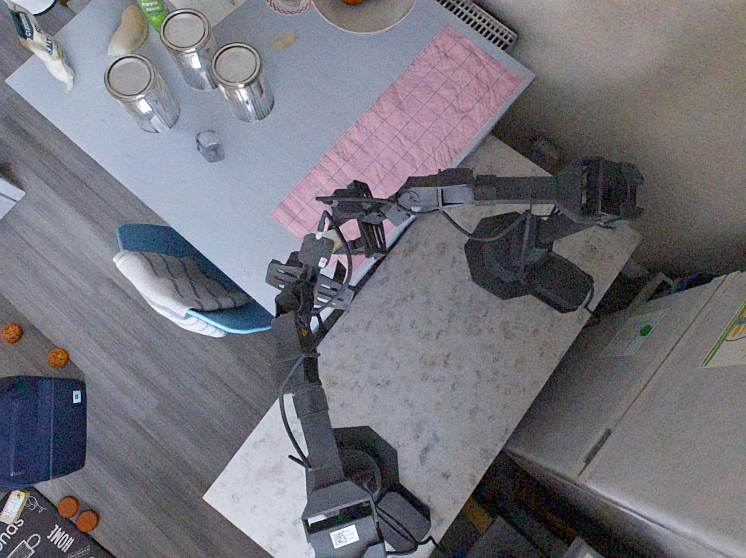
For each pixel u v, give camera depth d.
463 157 1.205
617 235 1.265
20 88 1.228
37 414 1.589
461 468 1.160
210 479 1.774
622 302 1.830
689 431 0.831
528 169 1.295
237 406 1.820
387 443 1.160
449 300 1.231
